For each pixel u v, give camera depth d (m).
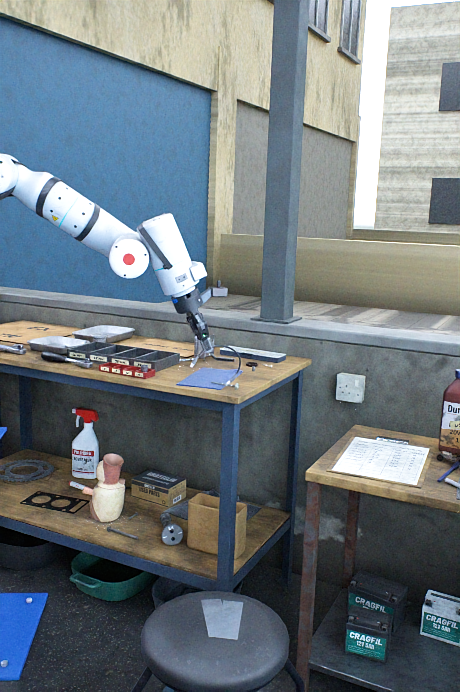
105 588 2.203
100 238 1.772
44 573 2.379
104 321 2.632
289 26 2.158
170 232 1.688
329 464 1.734
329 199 14.882
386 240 16.096
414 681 1.720
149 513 2.283
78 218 1.745
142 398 2.610
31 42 6.464
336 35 13.772
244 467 2.457
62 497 2.381
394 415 2.177
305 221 13.713
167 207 8.963
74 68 7.040
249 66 10.433
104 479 2.186
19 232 6.615
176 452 2.580
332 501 2.322
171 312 2.487
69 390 2.767
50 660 1.929
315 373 2.275
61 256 7.201
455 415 1.814
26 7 6.230
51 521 2.201
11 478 2.516
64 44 6.867
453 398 1.809
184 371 2.008
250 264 10.054
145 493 2.370
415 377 2.127
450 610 1.860
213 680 1.323
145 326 2.551
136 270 1.699
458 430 1.817
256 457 2.428
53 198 1.727
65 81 6.942
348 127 15.181
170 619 1.483
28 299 2.782
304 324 2.305
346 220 16.185
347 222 16.222
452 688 1.699
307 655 1.773
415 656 1.818
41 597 2.213
